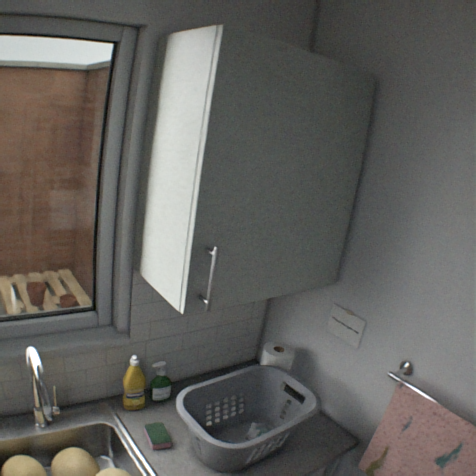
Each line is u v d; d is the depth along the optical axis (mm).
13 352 1057
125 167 1144
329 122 1085
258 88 911
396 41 1083
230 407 1296
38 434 1075
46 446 1101
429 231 1073
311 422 1370
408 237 1132
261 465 1139
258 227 1056
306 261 1217
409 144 1102
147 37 1021
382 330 1220
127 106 1122
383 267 1211
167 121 1010
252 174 987
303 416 1123
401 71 1089
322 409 1438
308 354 1491
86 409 1248
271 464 1147
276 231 1099
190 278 980
